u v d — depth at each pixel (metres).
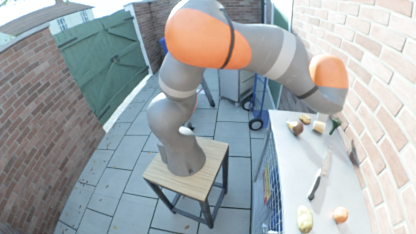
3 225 0.698
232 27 0.236
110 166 1.948
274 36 0.255
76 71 1.691
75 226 1.429
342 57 0.577
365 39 0.358
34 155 1.207
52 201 1.433
